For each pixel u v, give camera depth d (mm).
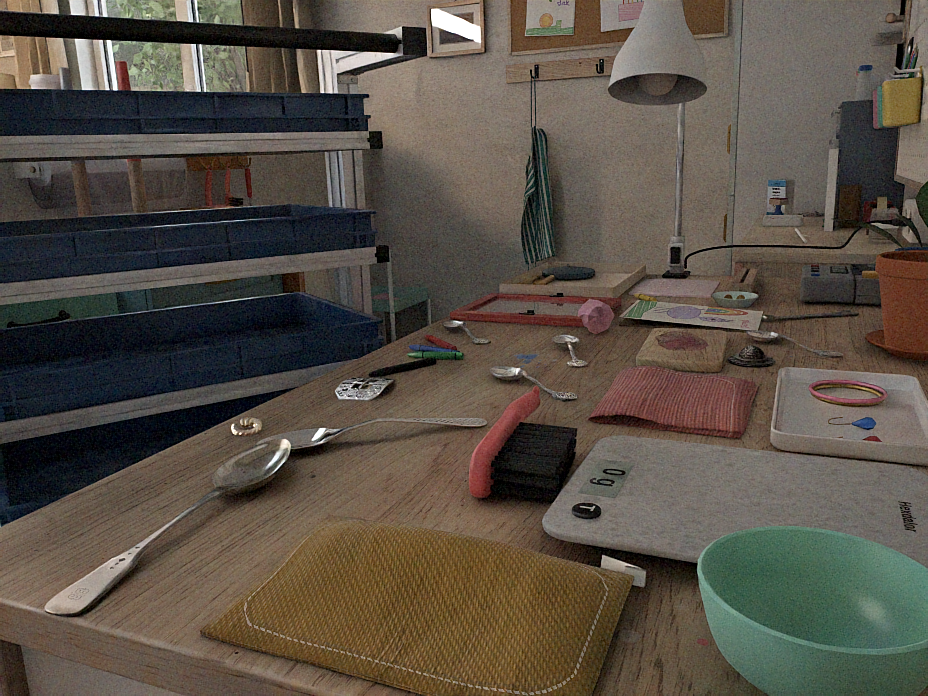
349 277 1451
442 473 582
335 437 666
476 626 376
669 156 3178
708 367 816
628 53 1121
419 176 3642
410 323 3839
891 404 690
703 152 3123
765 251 1449
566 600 379
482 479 521
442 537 420
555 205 3414
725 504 474
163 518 524
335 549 428
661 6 1131
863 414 667
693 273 3244
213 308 1544
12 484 1316
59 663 452
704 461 541
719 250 3183
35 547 490
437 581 400
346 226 1264
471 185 3549
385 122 3649
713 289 1281
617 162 3266
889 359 844
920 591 334
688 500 481
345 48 1129
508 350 944
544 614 372
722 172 3111
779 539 375
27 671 466
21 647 463
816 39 2167
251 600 407
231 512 529
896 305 837
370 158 3723
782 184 2126
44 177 2041
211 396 1177
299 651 370
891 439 609
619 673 352
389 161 3687
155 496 560
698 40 3039
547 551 462
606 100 3228
